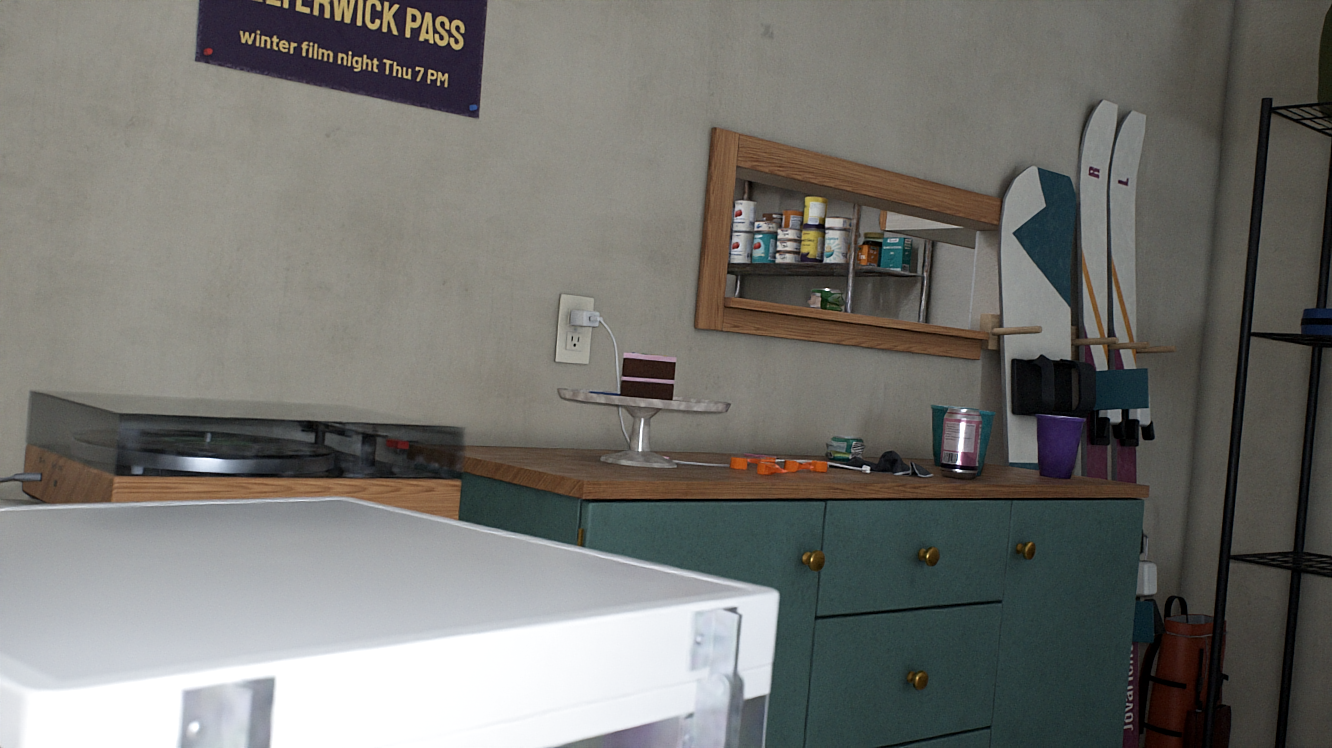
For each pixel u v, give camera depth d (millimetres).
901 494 2067
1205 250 3558
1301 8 3434
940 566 2144
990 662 2253
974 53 2845
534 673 775
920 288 4334
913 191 2723
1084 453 3089
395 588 856
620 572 999
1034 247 3004
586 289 2204
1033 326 2824
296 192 1859
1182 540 3580
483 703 745
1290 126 3438
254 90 1810
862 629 2027
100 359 1700
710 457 2275
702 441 2399
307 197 1871
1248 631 3444
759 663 957
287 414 1872
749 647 945
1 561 831
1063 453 2539
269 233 1837
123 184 1705
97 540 939
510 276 2104
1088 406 2903
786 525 1901
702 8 2330
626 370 1948
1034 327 2818
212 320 1793
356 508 1236
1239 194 3531
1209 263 3577
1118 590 2511
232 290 1808
